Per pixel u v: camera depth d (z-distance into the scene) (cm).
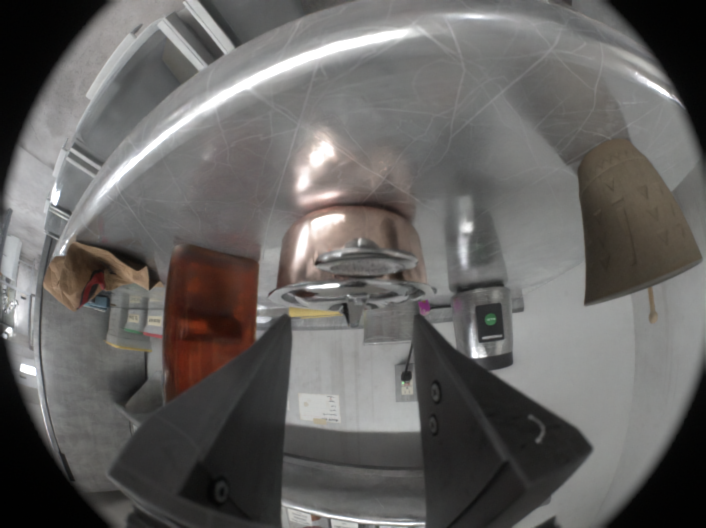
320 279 12.9
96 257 19.7
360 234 13.6
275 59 6.3
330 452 69.8
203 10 11.1
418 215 16.9
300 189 13.5
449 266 29.1
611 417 42.4
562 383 55.3
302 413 76.5
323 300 15.0
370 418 70.5
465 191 13.9
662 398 22.7
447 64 6.2
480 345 38.5
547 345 60.9
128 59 13.0
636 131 5.7
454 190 13.8
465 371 6.0
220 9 12.8
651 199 5.0
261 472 5.2
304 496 47.4
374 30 5.5
